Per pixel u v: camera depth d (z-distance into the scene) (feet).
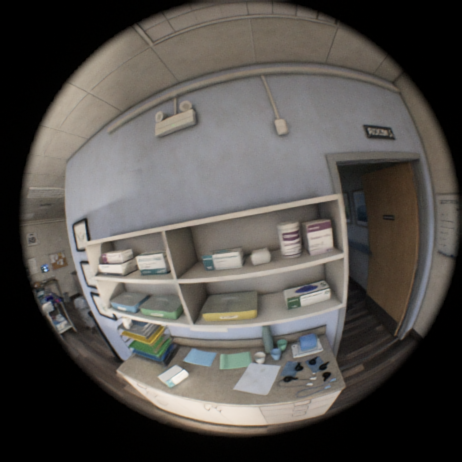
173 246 2.652
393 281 4.465
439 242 2.294
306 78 2.987
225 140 3.335
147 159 3.577
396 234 4.430
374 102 2.750
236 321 2.558
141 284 3.766
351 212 9.437
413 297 2.997
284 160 3.222
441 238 2.191
